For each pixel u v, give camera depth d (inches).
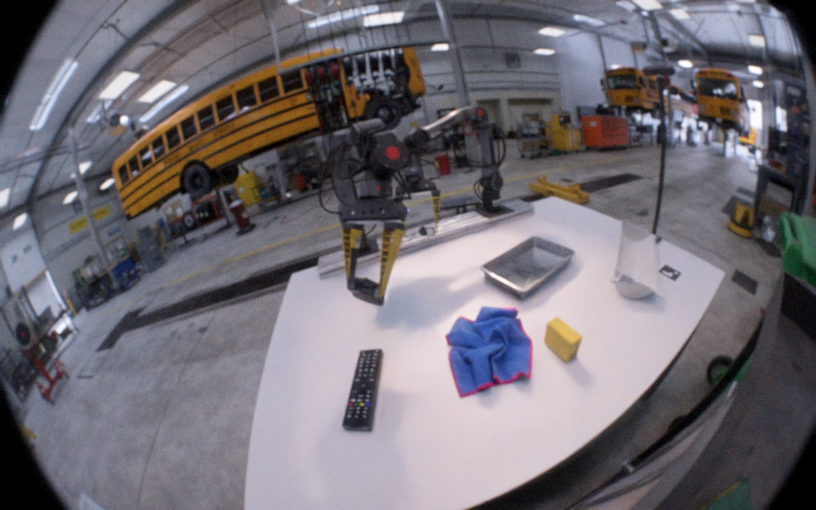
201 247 213.53
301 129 228.19
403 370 18.26
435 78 429.11
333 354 20.96
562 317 19.16
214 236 246.50
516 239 33.46
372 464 11.54
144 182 181.93
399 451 12.23
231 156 215.24
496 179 36.37
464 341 18.88
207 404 42.55
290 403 16.26
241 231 202.74
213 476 25.02
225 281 112.67
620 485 11.04
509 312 20.20
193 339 68.74
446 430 13.10
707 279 15.15
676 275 17.90
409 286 28.72
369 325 23.88
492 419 13.08
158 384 46.44
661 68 13.87
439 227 38.52
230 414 40.66
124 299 131.94
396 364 18.94
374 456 12.05
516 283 24.81
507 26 402.51
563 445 10.00
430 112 456.72
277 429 13.97
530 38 423.16
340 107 300.93
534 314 20.47
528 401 13.50
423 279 29.45
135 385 43.70
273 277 104.49
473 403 14.50
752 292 26.65
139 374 49.17
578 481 20.91
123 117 124.17
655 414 23.66
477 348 17.28
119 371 48.40
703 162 160.16
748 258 36.01
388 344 21.13
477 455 11.13
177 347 64.62
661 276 18.79
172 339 69.54
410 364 18.70
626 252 23.77
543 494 21.28
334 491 9.81
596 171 162.44
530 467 9.52
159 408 37.82
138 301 117.61
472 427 12.92
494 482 9.33
